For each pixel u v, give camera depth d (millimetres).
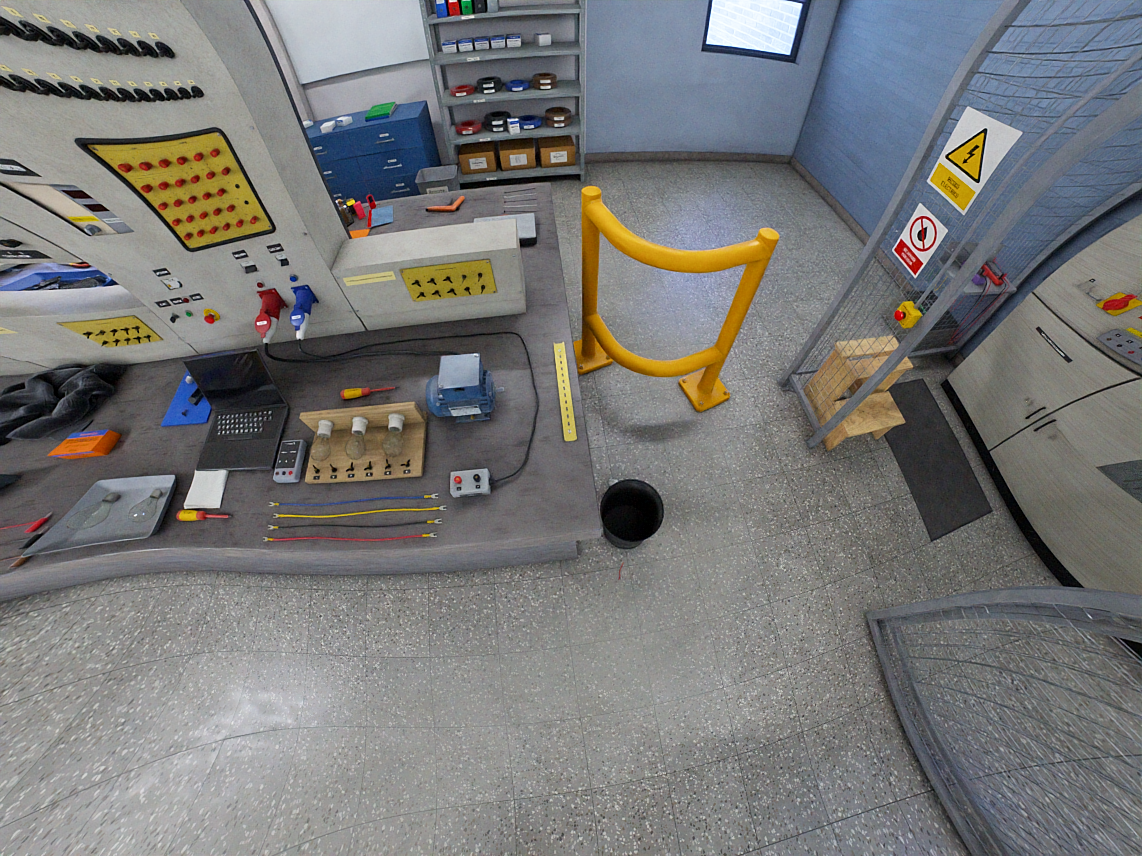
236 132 706
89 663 1234
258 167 790
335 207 1131
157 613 1329
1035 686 1255
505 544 960
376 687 1280
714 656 1426
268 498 948
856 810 1045
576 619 1520
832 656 1387
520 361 1272
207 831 1003
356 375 1218
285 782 1053
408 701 1263
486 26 2687
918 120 2322
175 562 1268
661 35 2934
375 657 1357
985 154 847
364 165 2944
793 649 1424
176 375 1179
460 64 2900
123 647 1258
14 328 987
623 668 1402
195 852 986
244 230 915
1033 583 1489
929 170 2353
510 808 1050
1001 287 1456
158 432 1031
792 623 1494
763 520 1787
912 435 2060
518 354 1289
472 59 2576
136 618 1315
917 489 1852
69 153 664
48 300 1010
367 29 2452
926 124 2261
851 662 1361
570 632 1487
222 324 1153
